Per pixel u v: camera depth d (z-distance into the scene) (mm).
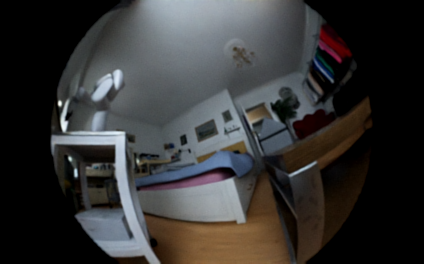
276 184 325
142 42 1203
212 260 241
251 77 2956
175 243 408
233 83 3075
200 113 3572
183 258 261
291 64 2506
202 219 691
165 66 1924
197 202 745
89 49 537
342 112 1141
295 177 126
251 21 1247
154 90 2444
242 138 2709
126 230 197
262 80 3176
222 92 3324
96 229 106
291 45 1771
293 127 2595
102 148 340
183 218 767
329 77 1175
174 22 1080
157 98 2753
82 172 287
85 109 1509
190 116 3745
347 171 203
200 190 757
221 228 557
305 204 104
